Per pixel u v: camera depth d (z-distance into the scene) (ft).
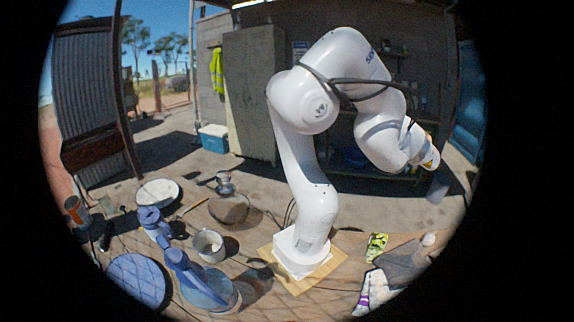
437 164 0.619
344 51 0.533
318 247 0.869
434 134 3.289
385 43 4.485
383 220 3.288
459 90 5.263
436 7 4.930
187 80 21.147
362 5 4.691
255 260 1.110
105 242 0.777
